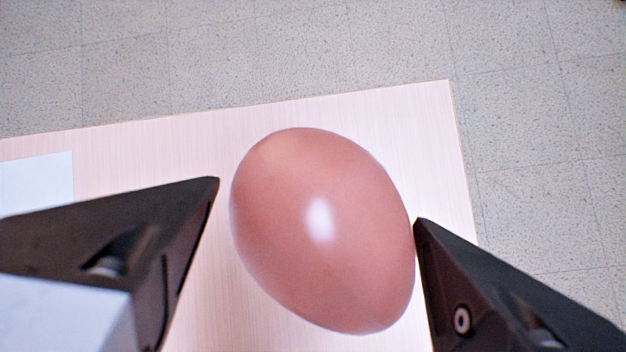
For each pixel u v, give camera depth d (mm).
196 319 325
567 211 1000
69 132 363
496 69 1077
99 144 358
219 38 1167
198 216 92
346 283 98
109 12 1215
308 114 345
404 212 112
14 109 1190
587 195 1002
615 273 966
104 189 351
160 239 71
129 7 1212
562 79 1056
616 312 952
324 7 1153
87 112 1166
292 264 97
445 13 1116
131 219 76
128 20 1205
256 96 1127
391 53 1111
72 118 1167
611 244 978
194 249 99
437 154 329
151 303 68
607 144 1018
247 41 1157
